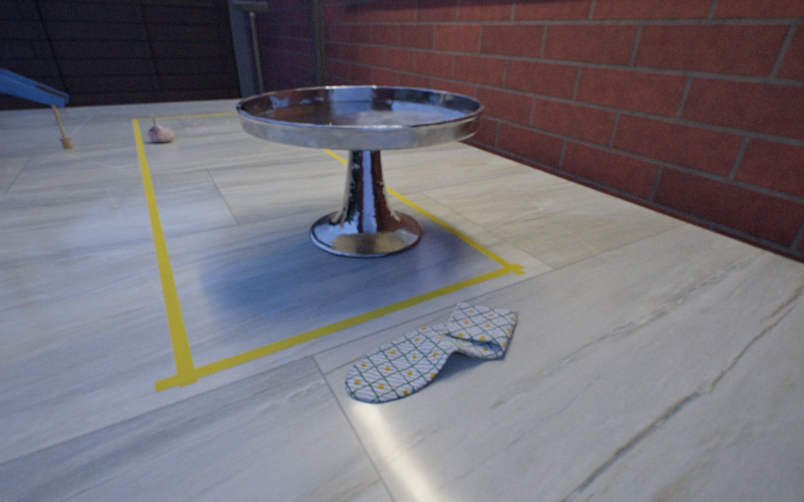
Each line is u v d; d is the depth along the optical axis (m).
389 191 0.761
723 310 0.451
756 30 0.599
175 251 0.541
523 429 0.310
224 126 1.226
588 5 0.812
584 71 0.850
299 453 0.288
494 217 0.665
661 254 0.565
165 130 1.019
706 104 0.674
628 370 0.367
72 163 0.870
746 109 0.629
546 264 0.533
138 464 0.278
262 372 0.355
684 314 0.443
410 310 0.438
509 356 0.379
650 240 0.603
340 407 0.324
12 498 0.256
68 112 1.363
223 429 0.304
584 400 0.336
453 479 0.274
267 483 0.268
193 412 0.317
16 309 0.425
